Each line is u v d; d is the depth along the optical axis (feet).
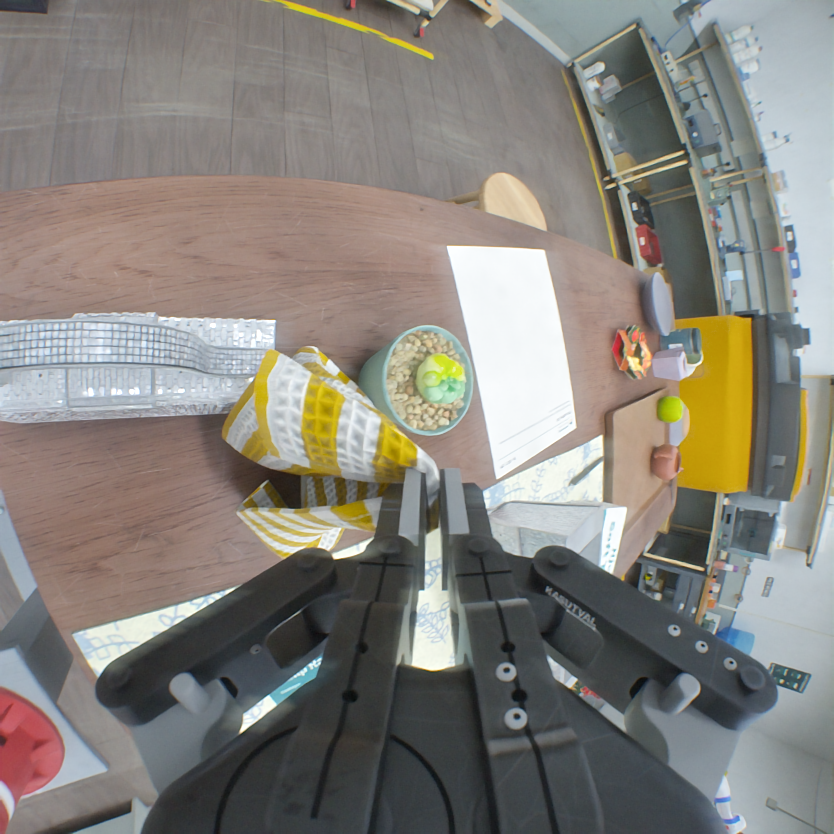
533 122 5.438
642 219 6.835
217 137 2.523
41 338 0.230
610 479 2.059
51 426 0.581
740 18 3.583
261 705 0.893
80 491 0.630
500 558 0.244
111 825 1.700
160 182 0.669
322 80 3.029
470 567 0.237
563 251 1.710
